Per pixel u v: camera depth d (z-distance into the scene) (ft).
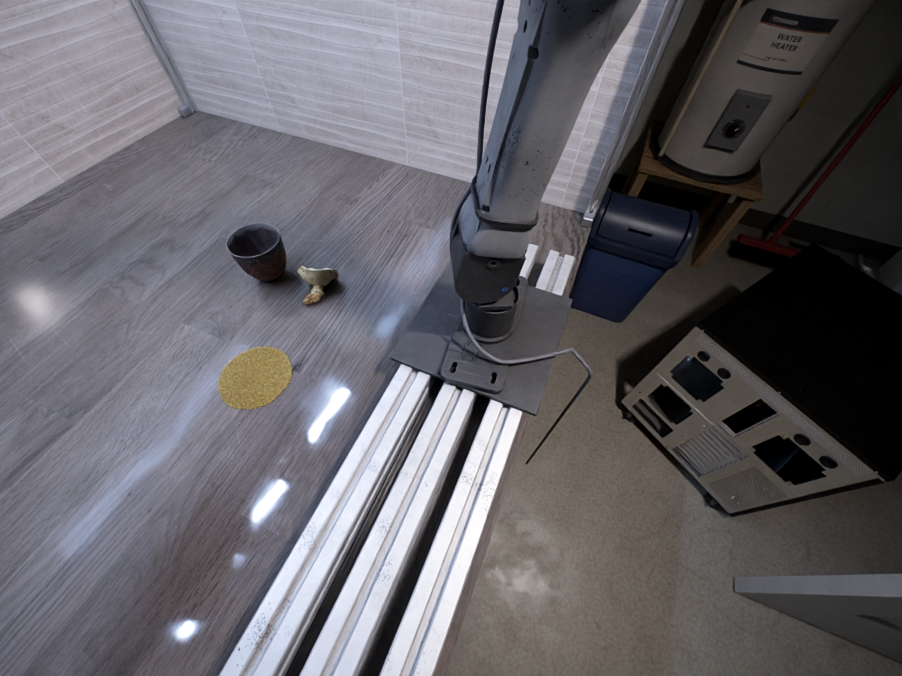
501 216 0.969
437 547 1.101
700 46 4.897
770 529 3.664
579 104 0.758
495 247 1.043
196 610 1.106
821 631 3.206
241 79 2.461
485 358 1.417
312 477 1.332
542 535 3.593
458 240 1.192
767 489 3.085
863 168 5.156
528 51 0.692
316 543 1.117
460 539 1.135
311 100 2.374
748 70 3.825
